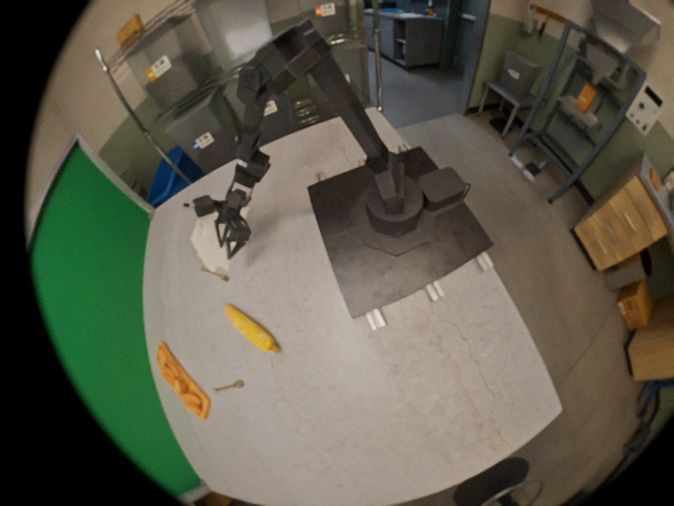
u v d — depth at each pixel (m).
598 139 1.096
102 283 0.183
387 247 0.459
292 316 0.416
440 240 0.472
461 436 0.241
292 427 0.258
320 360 0.364
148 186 0.934
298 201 0.585
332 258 0.457
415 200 0.435
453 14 1.957
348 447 0.238
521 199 1.478
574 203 1.435
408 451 0.230
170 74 0.414
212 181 0.654
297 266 0.483
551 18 0.874
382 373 0.349
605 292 0.955
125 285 0.300
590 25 0.577
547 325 0.948
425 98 2.261
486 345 0.365
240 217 0.431
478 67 1.562
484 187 1.547
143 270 0.432
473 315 0.407
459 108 2.059
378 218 0.424
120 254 0.321
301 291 0.450
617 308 0.841
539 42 1.171
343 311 0.426
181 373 0.267
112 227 0.303
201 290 0.431
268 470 0.150
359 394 0.322
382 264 0.447
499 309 0.407
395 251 0.453
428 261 0.447
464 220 0.497
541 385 0.276
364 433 0.263
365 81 1.323
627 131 0.762
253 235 0.529
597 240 0.973
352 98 0.248
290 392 0.313
